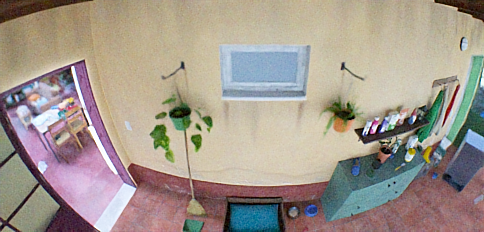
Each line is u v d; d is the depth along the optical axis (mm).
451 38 974
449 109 1039
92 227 648
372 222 931
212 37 1256
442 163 1069
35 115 2332
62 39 988
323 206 1436
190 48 1292
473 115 900
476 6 392
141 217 1240
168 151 974
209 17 1224
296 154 1442
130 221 1117
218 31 1241
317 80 1254
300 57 1324
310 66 1234
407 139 1314
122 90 1471
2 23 332
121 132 1633
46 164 1241
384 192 1015
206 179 1652
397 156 1186
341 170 1314
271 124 1380
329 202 1333
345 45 1170
